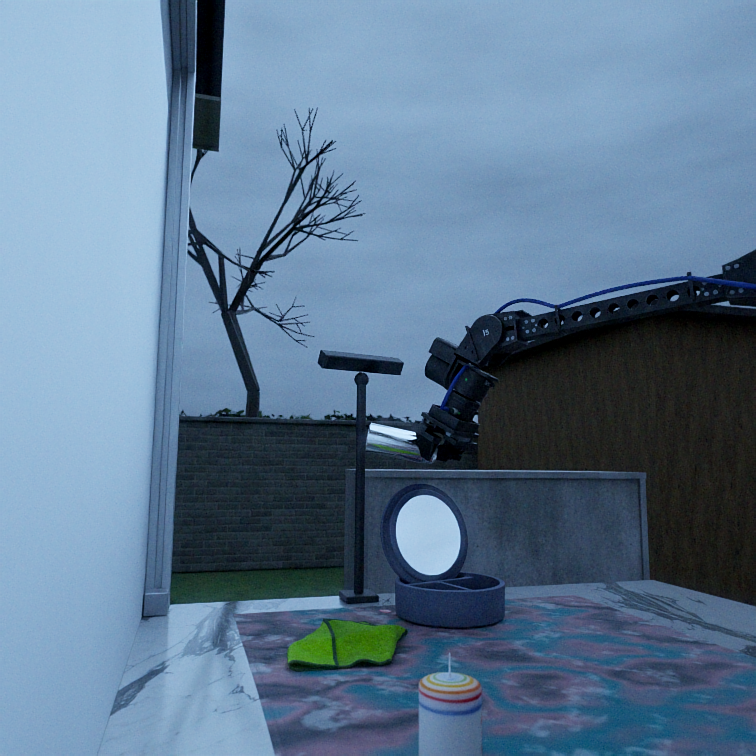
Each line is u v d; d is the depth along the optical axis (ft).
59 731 1.178
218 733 1.889
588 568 6.196
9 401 0.760
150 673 2.415
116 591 2.030
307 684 2.303
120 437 1.937
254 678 2.362
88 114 1.179
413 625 3.153
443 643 2.844
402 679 2.366
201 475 20.861
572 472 6.249
